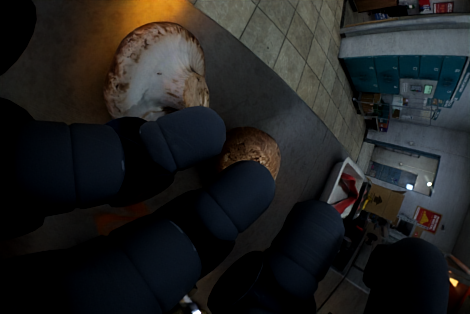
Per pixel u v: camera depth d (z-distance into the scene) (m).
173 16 0.074
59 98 0.052
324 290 0.160
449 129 1.802
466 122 1.315
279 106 0.130
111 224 0.073
